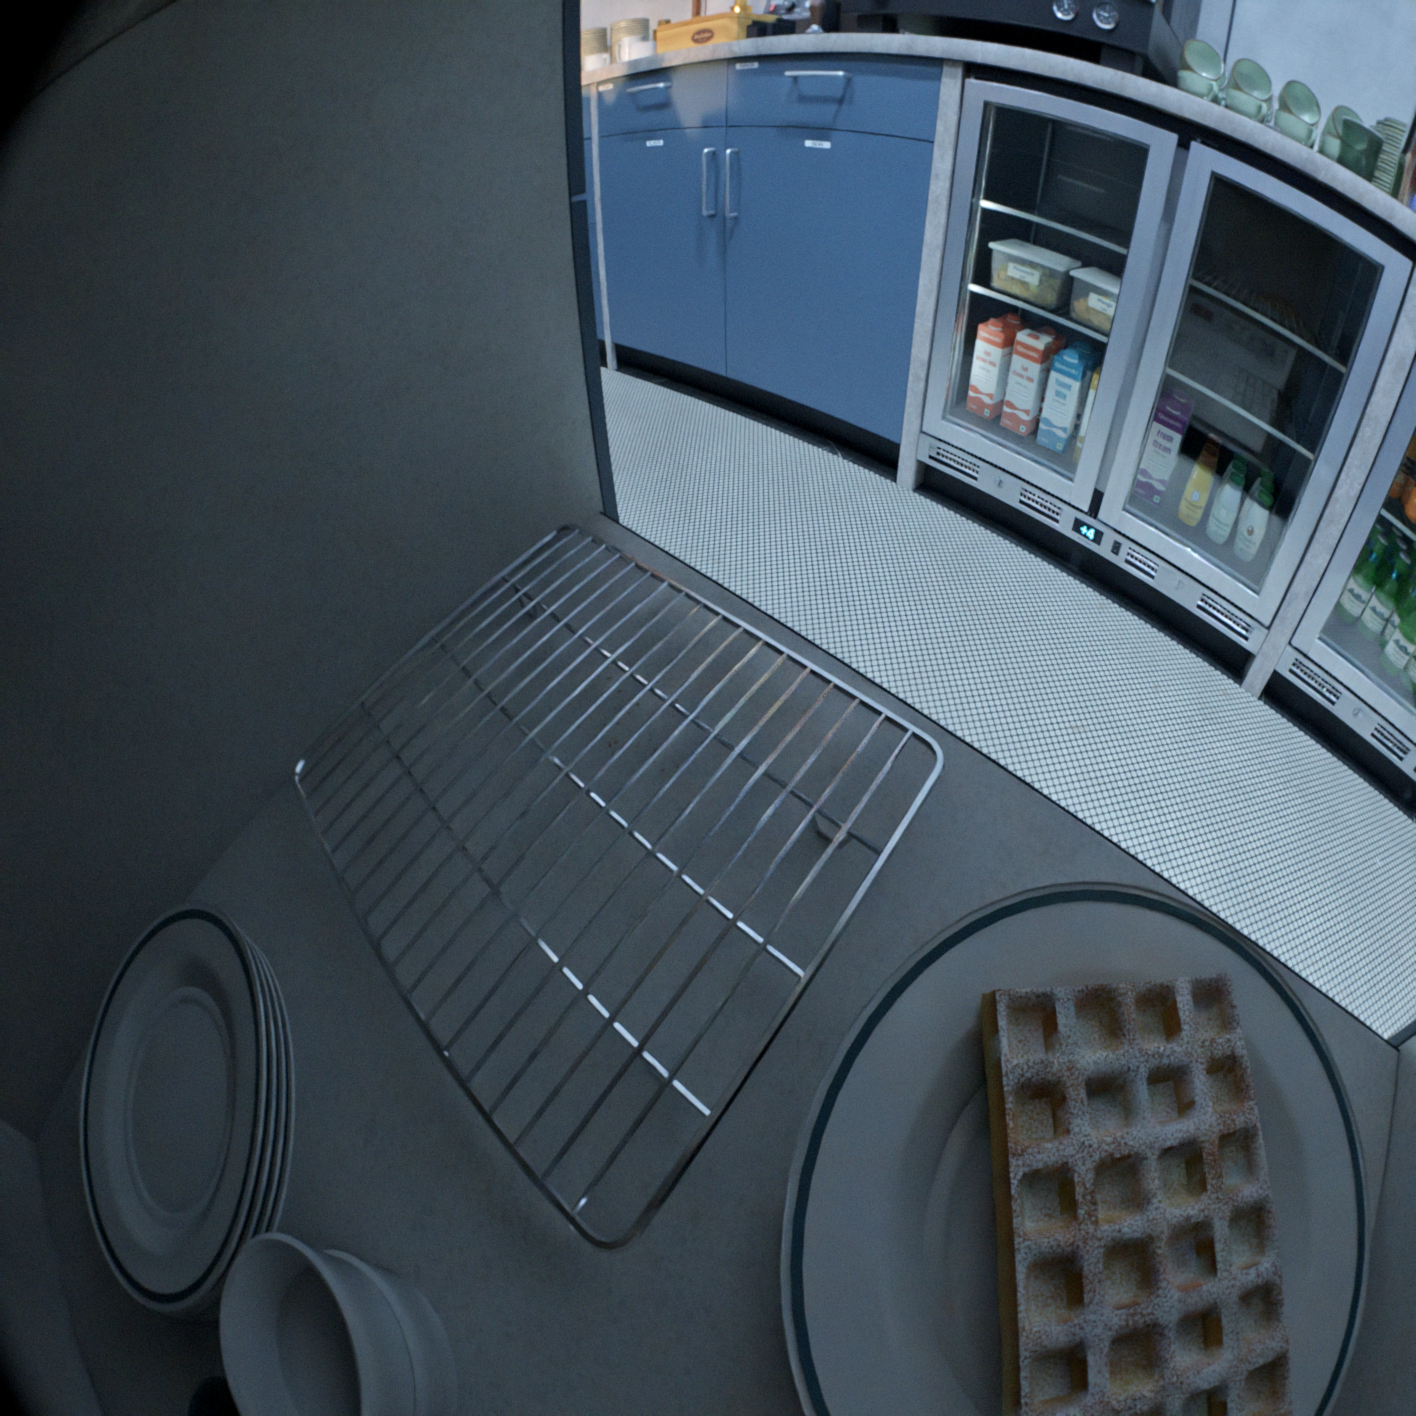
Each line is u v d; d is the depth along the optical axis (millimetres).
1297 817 1053
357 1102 183
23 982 88
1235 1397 124
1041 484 1324
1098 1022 212
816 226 1258
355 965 215
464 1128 189
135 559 137
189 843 205
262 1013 158
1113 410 1126
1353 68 673
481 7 155
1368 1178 193
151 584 150
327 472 226
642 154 1358
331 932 221
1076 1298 152
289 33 85
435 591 324
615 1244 163
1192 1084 190
